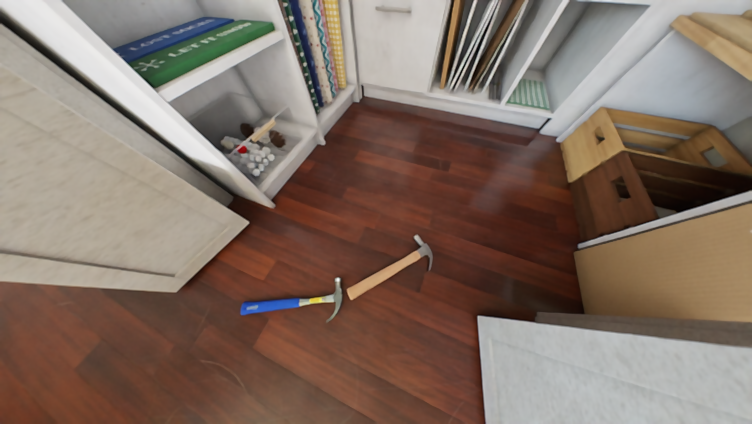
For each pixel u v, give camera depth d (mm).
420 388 446
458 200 741
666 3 531
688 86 617
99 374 468
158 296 569
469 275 586
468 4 1001
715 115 648
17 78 237
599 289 504
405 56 876
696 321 255
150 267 478
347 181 807
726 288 312
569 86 808
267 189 724
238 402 438
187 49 421
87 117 382
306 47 707
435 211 716
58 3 232
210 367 474
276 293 568
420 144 928
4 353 493
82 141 303
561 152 878
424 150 904
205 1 550
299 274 598
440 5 694
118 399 442
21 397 444
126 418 424
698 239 360
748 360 130
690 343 157
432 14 723
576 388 245
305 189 787
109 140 327
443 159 868
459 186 779
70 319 537
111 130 418
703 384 147
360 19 819
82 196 332
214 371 469
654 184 639
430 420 417
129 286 450
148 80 344
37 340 509
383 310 538
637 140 778
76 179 318
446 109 1077
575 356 247
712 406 141
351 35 863
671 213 672
